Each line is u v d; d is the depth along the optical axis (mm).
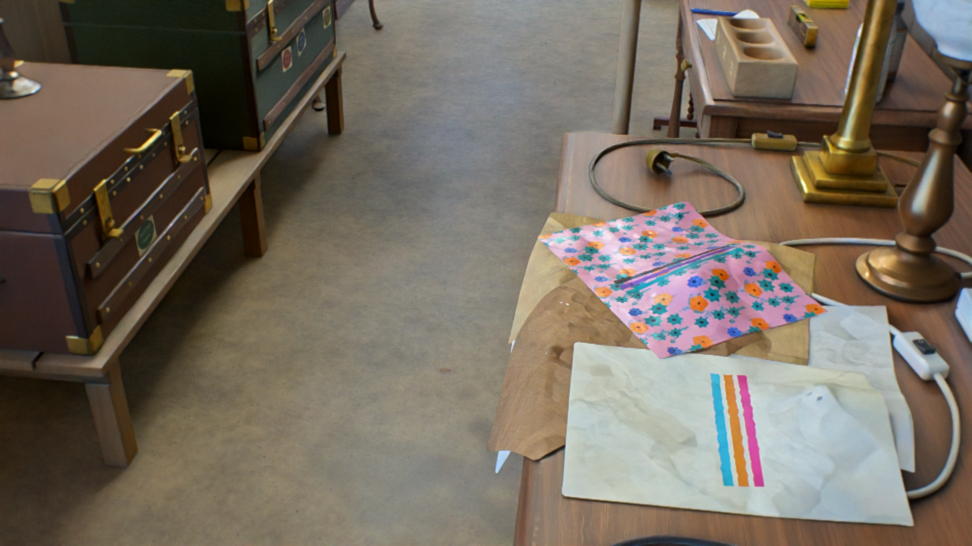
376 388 2167
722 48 1739
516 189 3066
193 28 2437
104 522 1802
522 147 3357
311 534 1785
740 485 778
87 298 1748
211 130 2580
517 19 4713
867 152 1223
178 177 2084
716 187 1264
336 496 1871
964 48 902
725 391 878
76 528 1788
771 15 2048
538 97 3785
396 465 1950
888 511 752
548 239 1130
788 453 794
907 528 743
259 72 2547
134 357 2253
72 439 2001
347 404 2116
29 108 1926
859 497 761
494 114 3621
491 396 2149
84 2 2434
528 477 793
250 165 2527
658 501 761
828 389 826
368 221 2860
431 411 2100
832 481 771
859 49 1172
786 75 1589
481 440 2021
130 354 2263
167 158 2043
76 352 1780
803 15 1927
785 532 737
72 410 2082
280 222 2845
